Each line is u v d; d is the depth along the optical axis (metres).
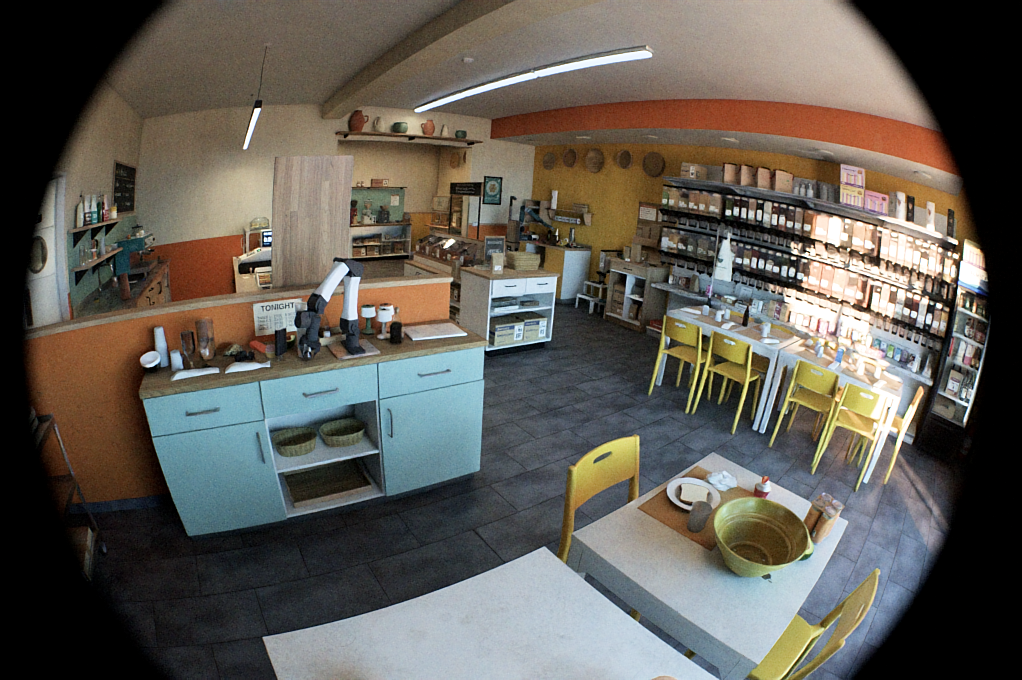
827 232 3.626
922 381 2.767
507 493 2.554
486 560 2.003
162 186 4.533
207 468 1.635
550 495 2.556
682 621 0.876
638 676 0.710
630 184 6.395
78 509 1.442
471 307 4.770
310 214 2.131
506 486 2.621
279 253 2.102
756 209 4.283
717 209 4.712
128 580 1.238
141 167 4.202
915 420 3.129
